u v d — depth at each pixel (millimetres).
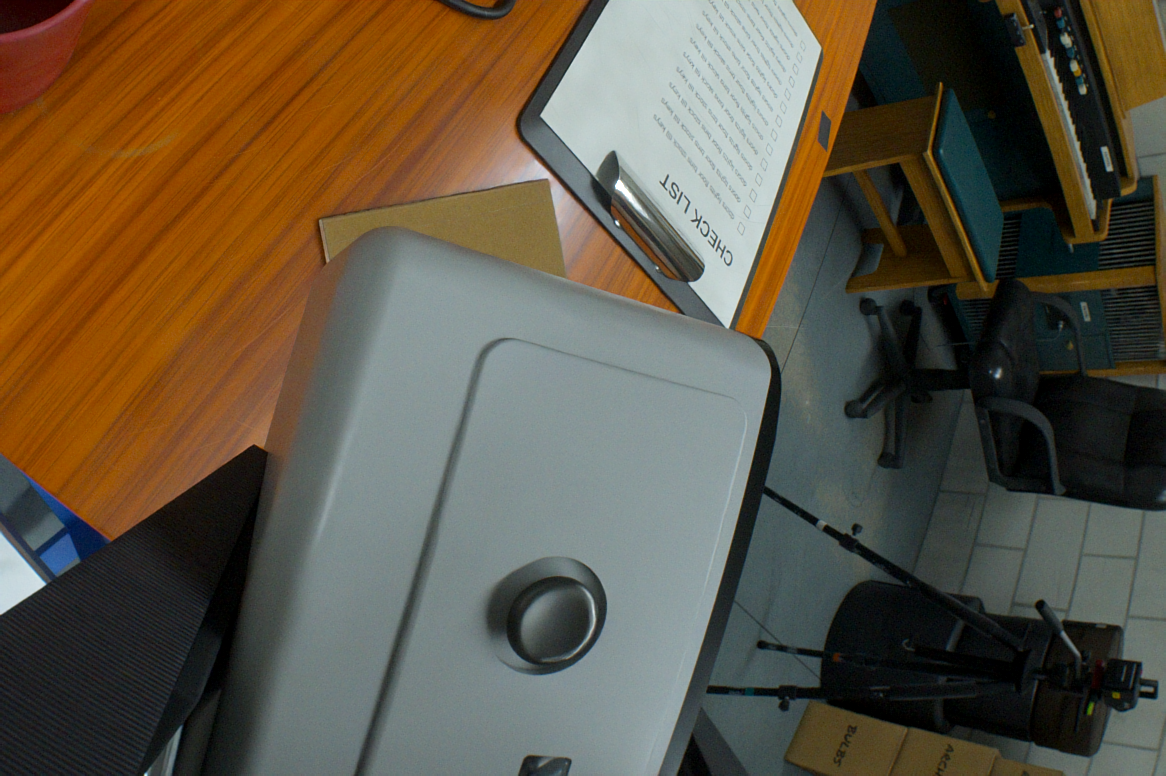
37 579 323
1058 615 1943
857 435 2301
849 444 2263
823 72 638
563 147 433
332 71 360
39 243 274
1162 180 2197
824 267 2273
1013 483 1900
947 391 2824
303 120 347
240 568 51
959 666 1242
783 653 1950
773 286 543
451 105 396
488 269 50
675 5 513
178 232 307
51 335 272
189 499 54
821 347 2209
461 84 402
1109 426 1855
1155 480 1574
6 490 963
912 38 2193
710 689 1415
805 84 605
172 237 306
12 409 258
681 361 51
